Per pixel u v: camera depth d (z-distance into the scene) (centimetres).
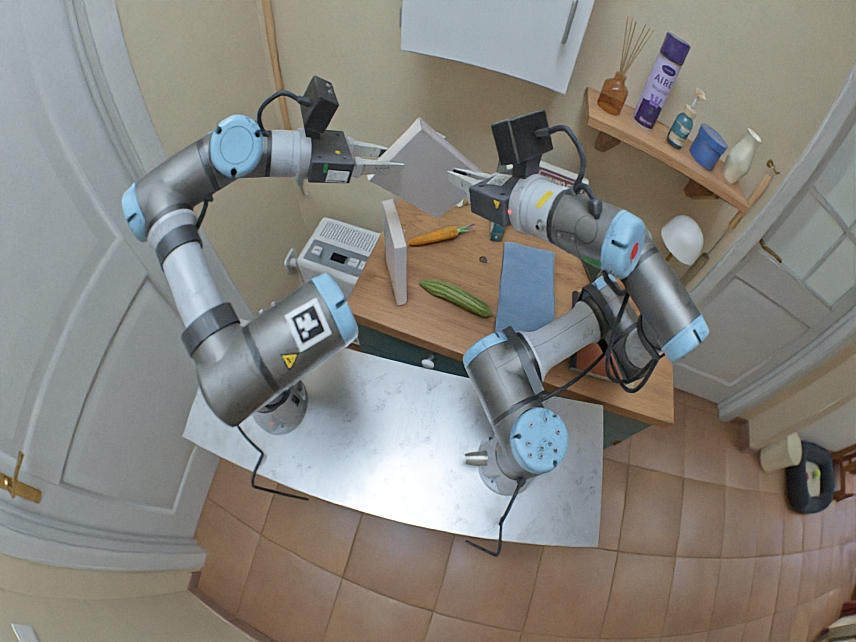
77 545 36.1
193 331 25.7
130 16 29.8
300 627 98.0
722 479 144.7
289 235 132.6
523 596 115.7
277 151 38.7
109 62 30.5
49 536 26.5
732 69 47.0
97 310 53.0
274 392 29.8
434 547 122.8
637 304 36.9
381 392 67.9
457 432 66.0
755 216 70.8
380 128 94.2
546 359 53.4
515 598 115.1
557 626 109.4
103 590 41.6
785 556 117.8
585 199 33.0
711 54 47.4
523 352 52.4
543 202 35.6
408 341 79.8
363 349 99.9
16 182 19.6
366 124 94.1
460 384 70.7
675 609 110.9
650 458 148.8
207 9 49.6
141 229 24.9
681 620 107.6
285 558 111.0
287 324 29.4
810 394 107.2
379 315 78.1
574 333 54.2
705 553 124.6
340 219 133.2
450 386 70.3
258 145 29.4
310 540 116.7
